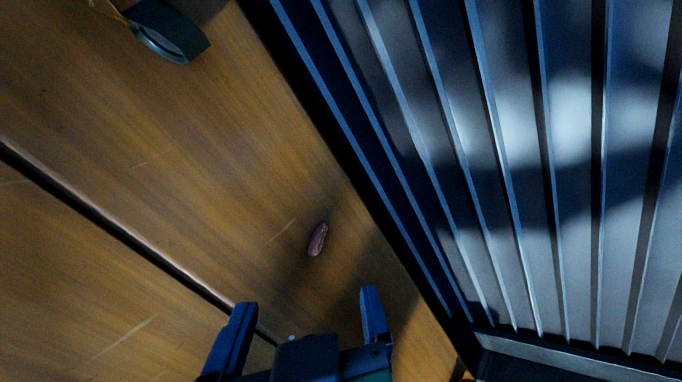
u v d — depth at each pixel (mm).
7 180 131
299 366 118
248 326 157
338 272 298
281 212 243
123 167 162
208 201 198
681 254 370
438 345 491
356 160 464
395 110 372
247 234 220
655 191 312
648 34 234
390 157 419
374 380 136
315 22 329
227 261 209
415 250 577
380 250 355
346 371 138
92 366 154
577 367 613
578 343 617
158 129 175
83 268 151
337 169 294
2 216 130
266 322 235
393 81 335
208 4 195
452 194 441
